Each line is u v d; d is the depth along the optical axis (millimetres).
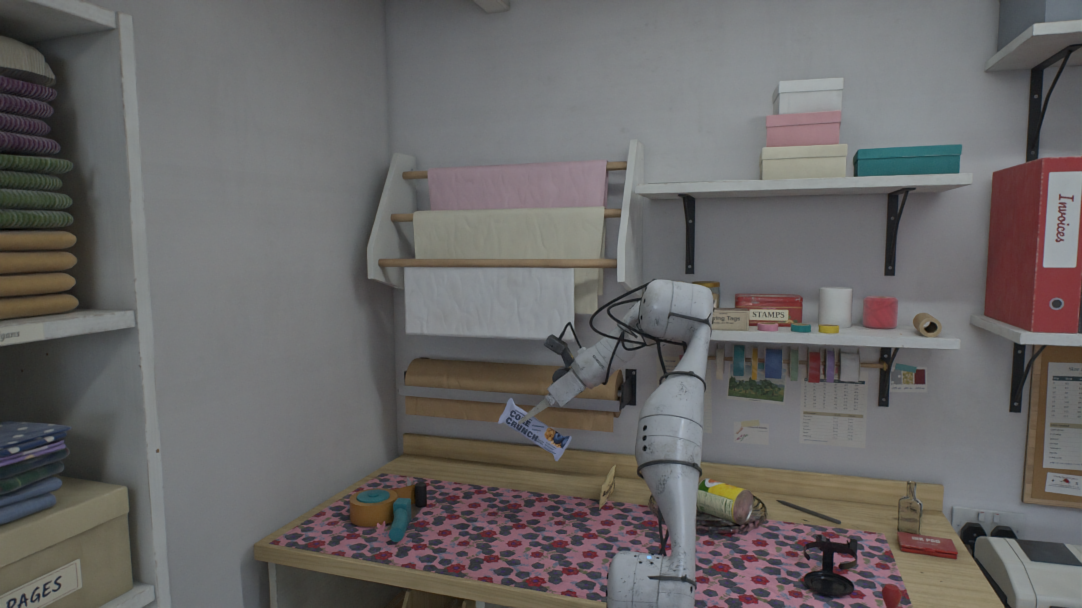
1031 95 1455
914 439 1604
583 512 1582
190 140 1298
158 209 1233
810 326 1485
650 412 951
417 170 1966
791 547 1391
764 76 1633
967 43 1488
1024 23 1303
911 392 1596
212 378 1366
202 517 1350
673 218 1738
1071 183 1196
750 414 1724
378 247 1782
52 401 856
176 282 1276
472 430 1991
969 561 1322
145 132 1202
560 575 1285
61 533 727
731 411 1739
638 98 1737
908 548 1363
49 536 715
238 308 1430
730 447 1749
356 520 1507
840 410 1651
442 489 1735
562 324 1639
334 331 1756
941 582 1243
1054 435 1494
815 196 1622
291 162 1578
